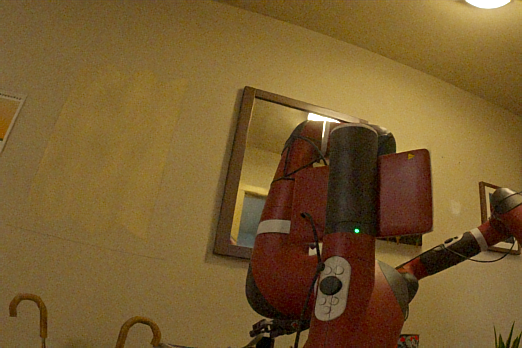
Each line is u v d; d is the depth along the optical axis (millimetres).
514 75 2052
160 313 1243
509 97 2255
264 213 853
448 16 1747
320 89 1850
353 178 662
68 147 1353
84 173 1340
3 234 1157
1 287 1086
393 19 1840
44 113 1367
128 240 1306
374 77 2014
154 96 1550
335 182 674
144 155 1443
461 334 1590
